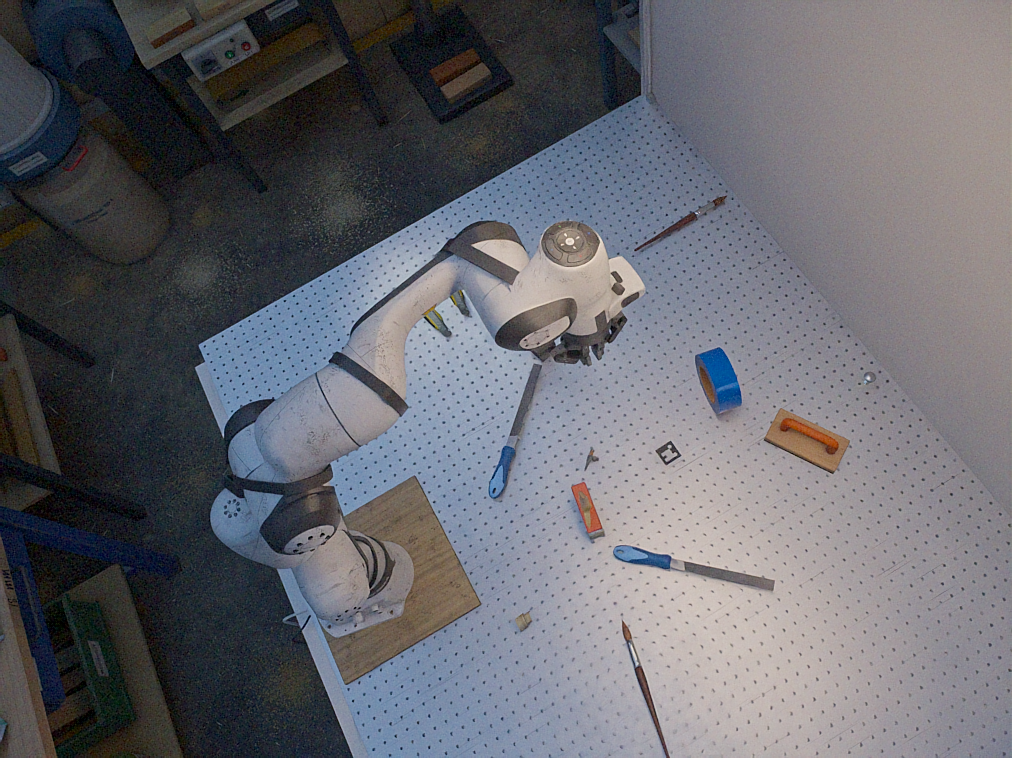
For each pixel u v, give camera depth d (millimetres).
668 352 1762
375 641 1617
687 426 1692
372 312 1017
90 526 2779
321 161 3224
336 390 957
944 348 1426
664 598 1570
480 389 1801
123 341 3050
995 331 1269
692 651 1526
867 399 1652
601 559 1617
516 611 1606
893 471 1590
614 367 1769
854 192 1424
